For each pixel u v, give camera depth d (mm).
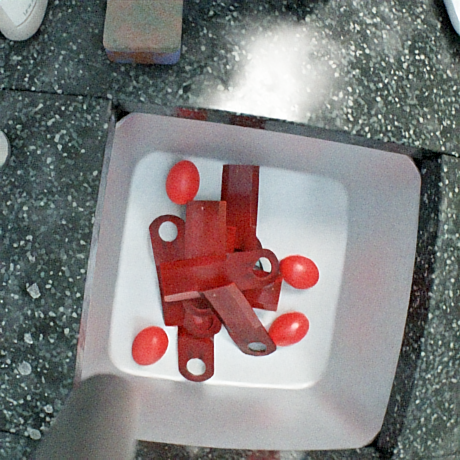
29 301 312
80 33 334
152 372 502
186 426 376
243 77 329
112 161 389
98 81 329
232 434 366
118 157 417
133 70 330
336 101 327
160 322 508
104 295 440
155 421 380
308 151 422
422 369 303
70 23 335
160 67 330
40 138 325
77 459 59
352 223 506
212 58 331
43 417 301
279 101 327
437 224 319
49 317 310
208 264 472
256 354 494
